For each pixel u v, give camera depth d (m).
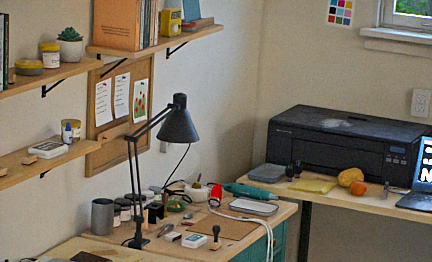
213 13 5.001
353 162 4.946
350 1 5.295
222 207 4.638
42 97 3.927
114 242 4.225
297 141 5.023
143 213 4.320
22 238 3.973
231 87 5.302
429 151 4.836
